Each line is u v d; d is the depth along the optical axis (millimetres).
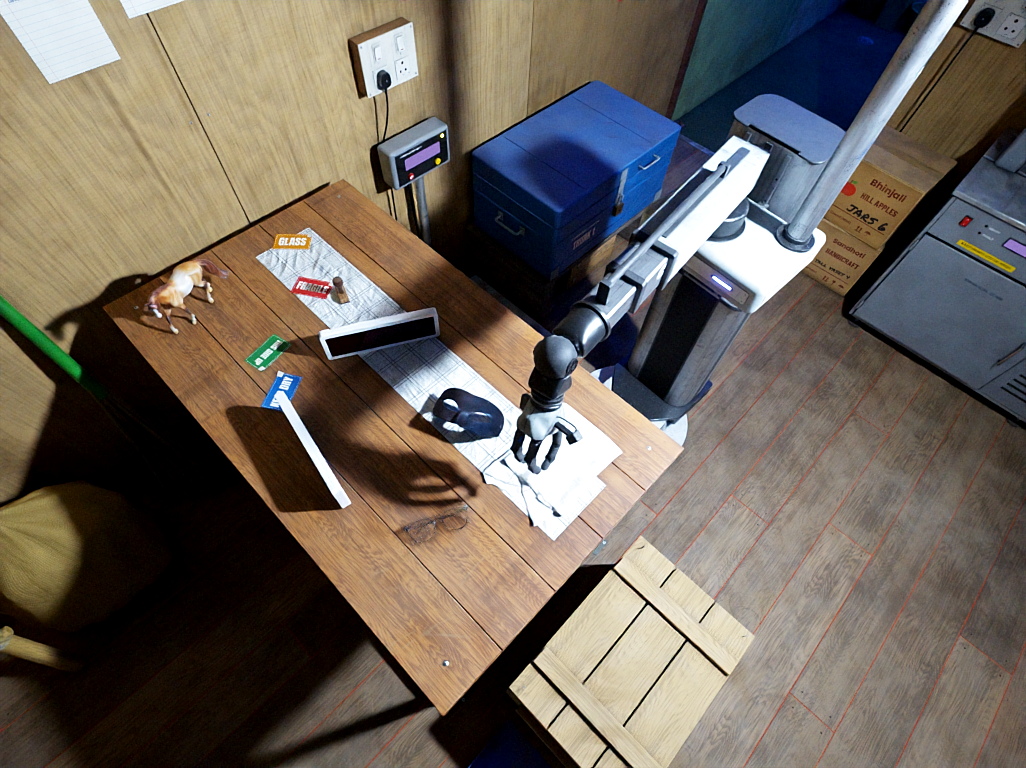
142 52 1156
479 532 1120
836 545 1967
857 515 2030
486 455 1208
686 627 1452
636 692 1382
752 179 1132
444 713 953
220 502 1938
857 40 3874
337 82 1523
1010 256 1885
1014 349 2047
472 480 1177
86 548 1482
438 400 1240
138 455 1848
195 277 1299
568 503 1142
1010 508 2075
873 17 4042
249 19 1264
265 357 1312
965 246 1962
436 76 1760
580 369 1340
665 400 2051
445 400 1274
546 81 2172
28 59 1034
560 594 1833
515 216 2086
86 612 1610
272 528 1899
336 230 1543
